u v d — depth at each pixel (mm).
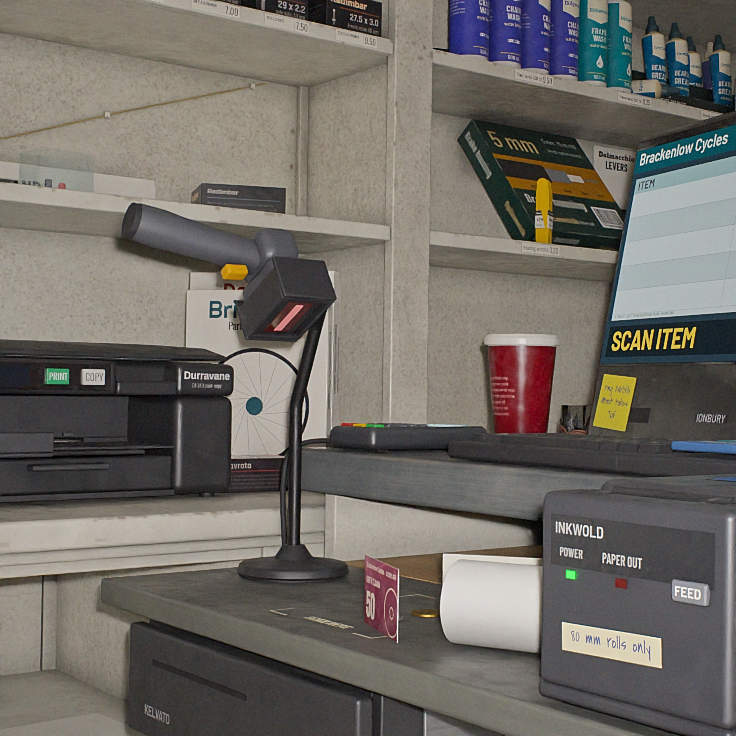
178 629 1166
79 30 1802
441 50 2129
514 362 1542
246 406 1733
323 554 1479
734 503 713
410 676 868
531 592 902
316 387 1705
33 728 1486
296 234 1846
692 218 1332
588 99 2178
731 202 1279
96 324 1906
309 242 1945
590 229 2254
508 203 2219
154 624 1203
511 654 920
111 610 1724
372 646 940
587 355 2536
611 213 2332
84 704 1662
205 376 1512
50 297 1863
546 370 1551
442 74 2021
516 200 2203
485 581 922
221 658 1064
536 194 2137
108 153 1919
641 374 1358
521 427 1546
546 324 2468
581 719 745
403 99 1909
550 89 2109
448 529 1494
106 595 1239
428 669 866
